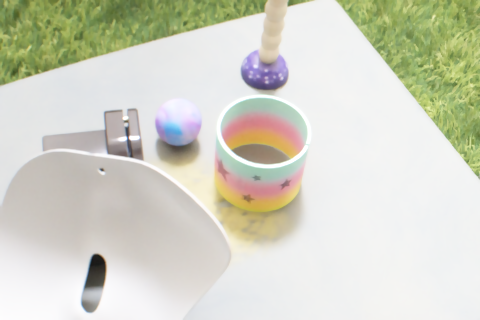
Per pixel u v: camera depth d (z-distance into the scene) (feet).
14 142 1.588
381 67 2.164
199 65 1.932
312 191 1.813
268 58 1.917
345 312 1.643
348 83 2.079
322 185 1.834
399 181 1.926
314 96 2.005
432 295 1.749
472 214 1.942
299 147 1.775
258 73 1.928
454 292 1.775
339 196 1.832
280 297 1.609
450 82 5.813
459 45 6.027
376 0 6.032
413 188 1.928
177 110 1.674
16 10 4.707
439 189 1.956
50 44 4.695
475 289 1.801
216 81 1.919
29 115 1.647
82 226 1.367
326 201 1.809
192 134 1.707
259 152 1.828
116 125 1.535
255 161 1.807
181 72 1.896
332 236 1.754
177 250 1.386
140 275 1.399
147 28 5.090
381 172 1.924
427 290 1.753
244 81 1.952
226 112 1.647
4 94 1.654
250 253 1.649
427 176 1.969
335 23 2.215
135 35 5.012
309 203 1.788
